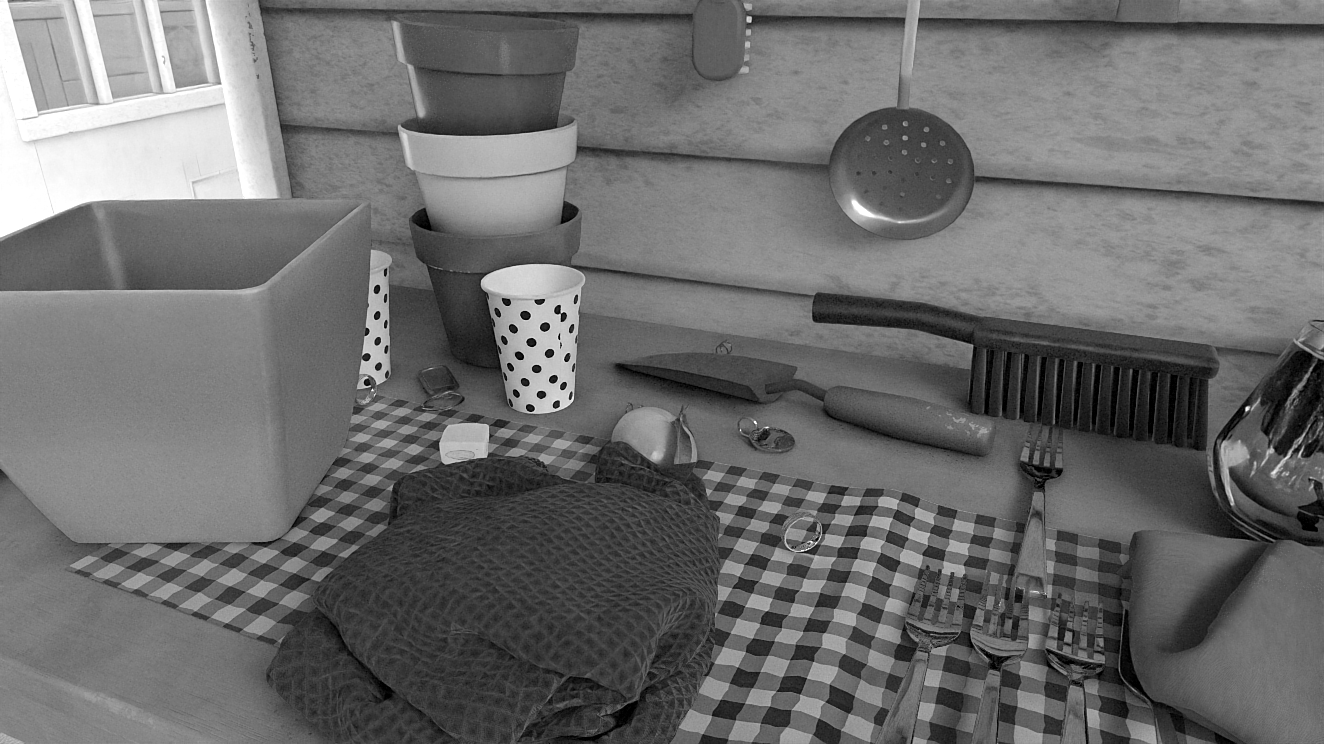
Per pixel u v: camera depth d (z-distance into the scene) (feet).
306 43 3.099
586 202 2.900
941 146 2.303
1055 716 1.354
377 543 1.497
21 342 1.492
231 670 1.462
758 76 2.544
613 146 2.766
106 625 1.564
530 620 1.292
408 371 2.532
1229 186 2.183
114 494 1.685
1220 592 1.516
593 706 1.286
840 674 1.418
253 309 1.471
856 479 1.992
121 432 1.598
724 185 2.711
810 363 2.568
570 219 2.625
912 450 2.109
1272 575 1.482
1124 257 2.351
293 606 1.603
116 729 1.416
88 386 1.540
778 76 2.523
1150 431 2.178
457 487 1.813
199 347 1.499
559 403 2.295
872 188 2.444
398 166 3.140
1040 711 1.363
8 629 1.555
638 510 1.577
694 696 1.364
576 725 1.271
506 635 1.281
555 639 1.273
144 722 1.375
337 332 1.863
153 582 1.667
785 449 2.100
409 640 1.321
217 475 1.654
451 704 1.229
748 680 1.428
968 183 2.307
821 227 2.632
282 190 3.279
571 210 2.613
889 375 2.491
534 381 2.243
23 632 1.548
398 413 2.289
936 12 2.288
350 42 3.030
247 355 1.508
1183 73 2.160
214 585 1.657
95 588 1.657
